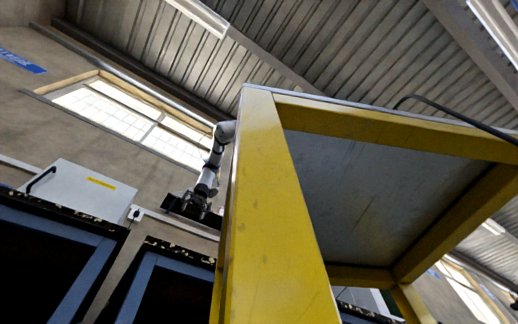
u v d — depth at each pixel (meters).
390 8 2.845
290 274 0.069
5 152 1.352
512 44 2.437
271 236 0.080
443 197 0.351
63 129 1.709
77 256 0.703
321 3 2.779
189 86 3.353
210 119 3.344
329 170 0.317
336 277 0.431
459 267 5.297
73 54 2.530
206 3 2.764
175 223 1.644
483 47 2.846
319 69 3.250
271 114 0.186
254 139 0.142
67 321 0.479
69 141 1.661
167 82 3.196
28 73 1.928
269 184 0.106
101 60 2.670
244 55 3.121
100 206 1.009
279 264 0.071
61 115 1.797
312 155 0.302
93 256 0.591
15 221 0.553
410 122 0.249
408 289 0.434
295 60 3.195
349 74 3.315
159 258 0.687
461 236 0.357
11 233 0.633
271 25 2.910
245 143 0.136
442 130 0.247
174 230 1.625
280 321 0.058
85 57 2.613
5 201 0.561
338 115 0.234
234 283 0.064
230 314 0.057
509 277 6.770
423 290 3.243
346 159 0.306
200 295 0.865
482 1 2.211
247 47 2.810
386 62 3.190
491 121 3.753
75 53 2.568
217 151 1.009
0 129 1.437
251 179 0.107
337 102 0.260
